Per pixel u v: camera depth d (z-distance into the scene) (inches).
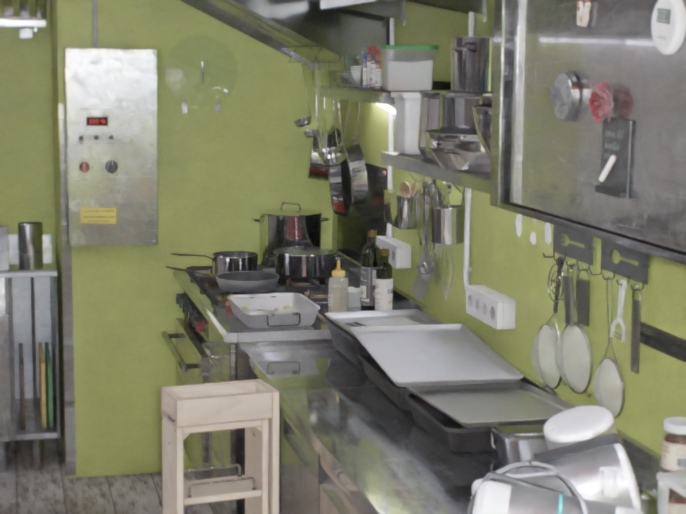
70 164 219.11
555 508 55.88
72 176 219.45
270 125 231.53
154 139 221.72
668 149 82.51
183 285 216.68
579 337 132.51
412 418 142.96
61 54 221.76
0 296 228.80
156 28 224.76
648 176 85.18
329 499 132.32
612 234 90.18
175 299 231.87
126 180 221.58
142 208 222.83
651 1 84.18
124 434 233.07
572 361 132.44
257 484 146.02
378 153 205.92
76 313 228.24
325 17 193.33
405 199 179.83
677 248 81.74
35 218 253.84
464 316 168.73
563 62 97.69
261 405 143.16
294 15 192.25
